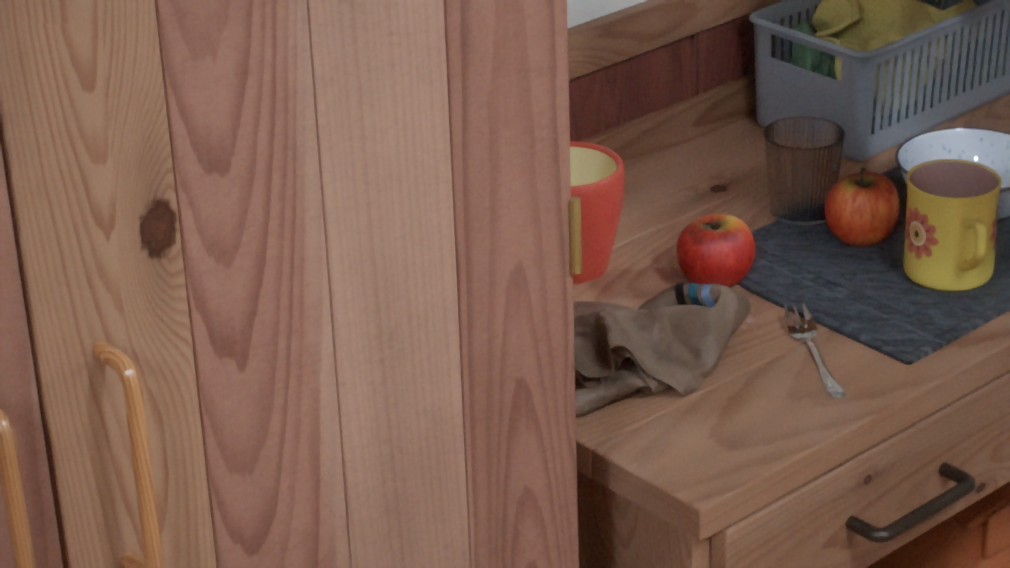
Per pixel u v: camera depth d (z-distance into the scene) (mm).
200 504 1530
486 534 1736
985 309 2097
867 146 2393
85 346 1421
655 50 2398
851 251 2210
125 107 1380
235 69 1427
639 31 2356
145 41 1374
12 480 1369
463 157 1585
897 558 2557
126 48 1366
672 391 1992
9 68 1317
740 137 2469
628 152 2407
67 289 1397
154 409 1476
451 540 1712
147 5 1366
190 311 1470
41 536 1449
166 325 1459
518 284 1666
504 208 1630
